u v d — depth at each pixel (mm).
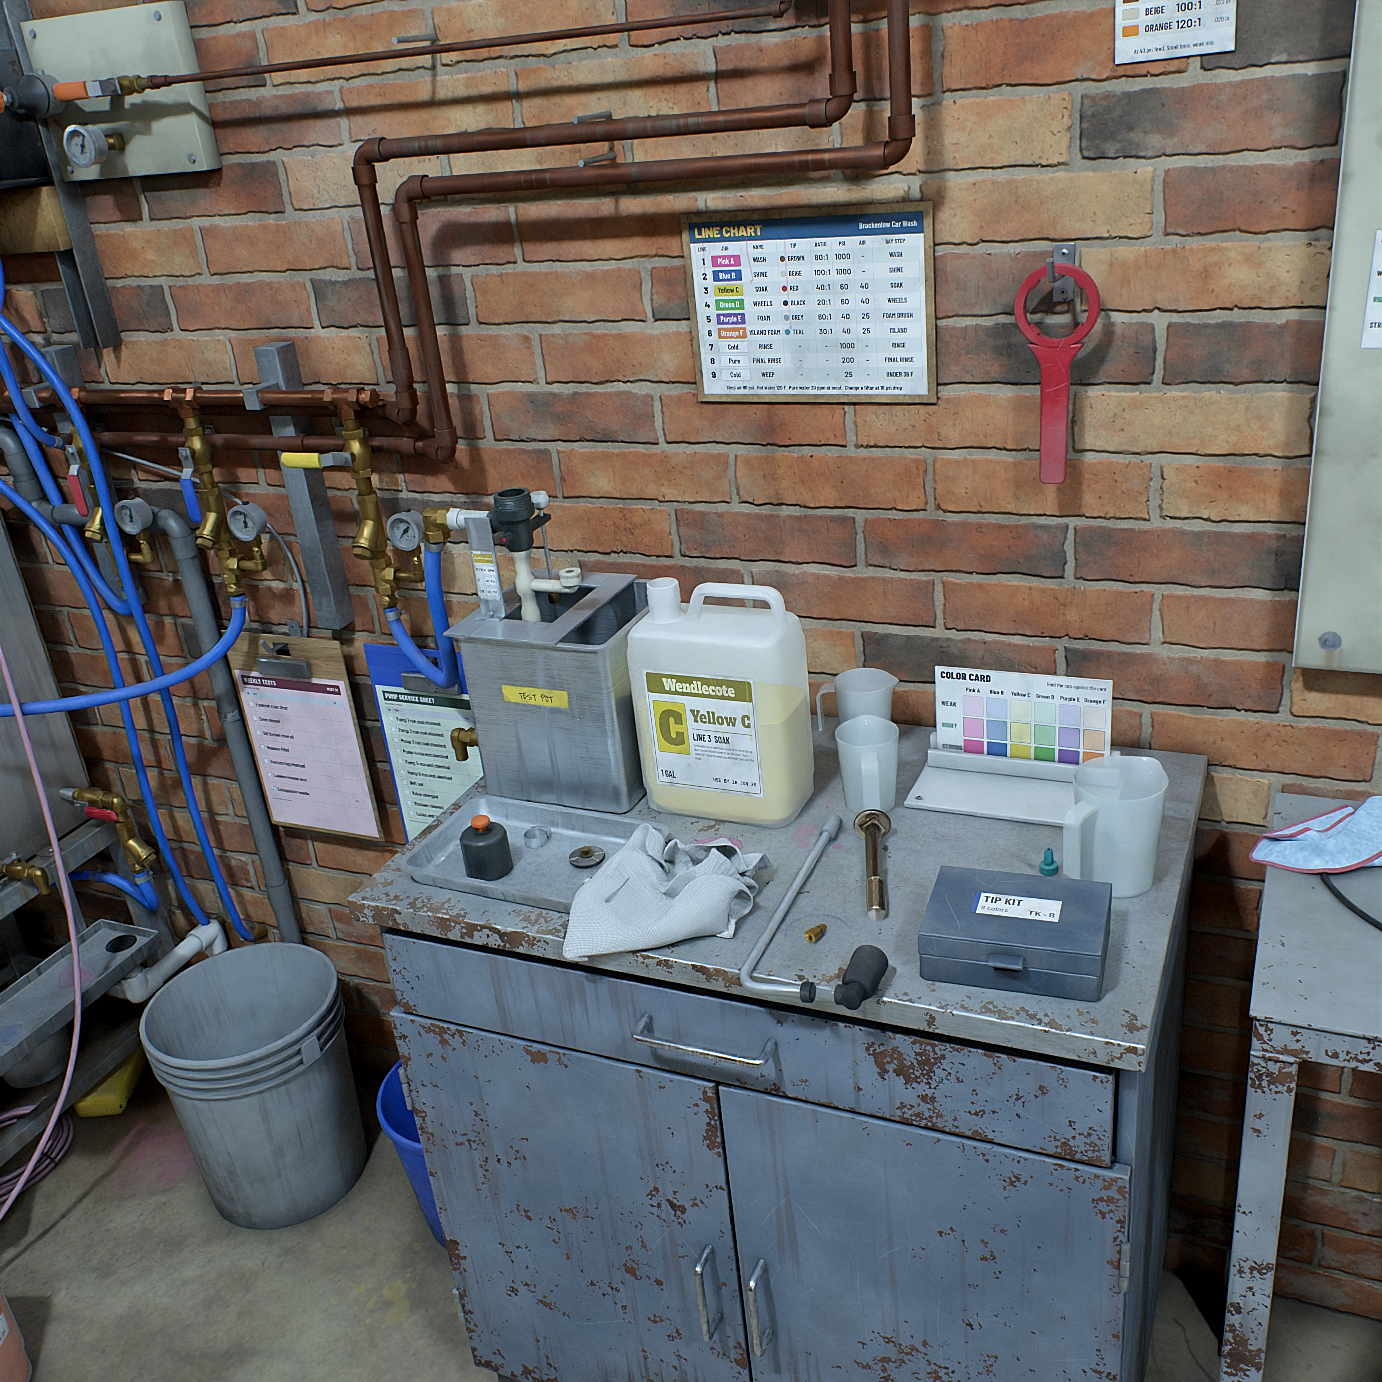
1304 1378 1829
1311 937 1299
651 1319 1658
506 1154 1632
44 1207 2344
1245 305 1405
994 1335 1432
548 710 1606
